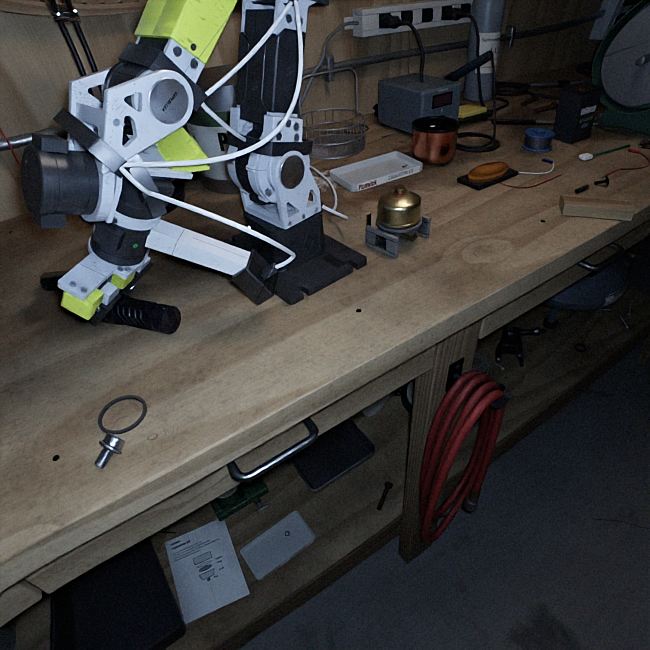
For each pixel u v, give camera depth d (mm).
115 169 346
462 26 1088
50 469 371
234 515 1036
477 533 1184
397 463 1113
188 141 406
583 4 1290
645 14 792
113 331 506
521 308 705
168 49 351
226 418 404
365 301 522
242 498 1043
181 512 488
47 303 555
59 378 454
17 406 427
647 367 1581
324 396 438
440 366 654
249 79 459
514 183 737
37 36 664
